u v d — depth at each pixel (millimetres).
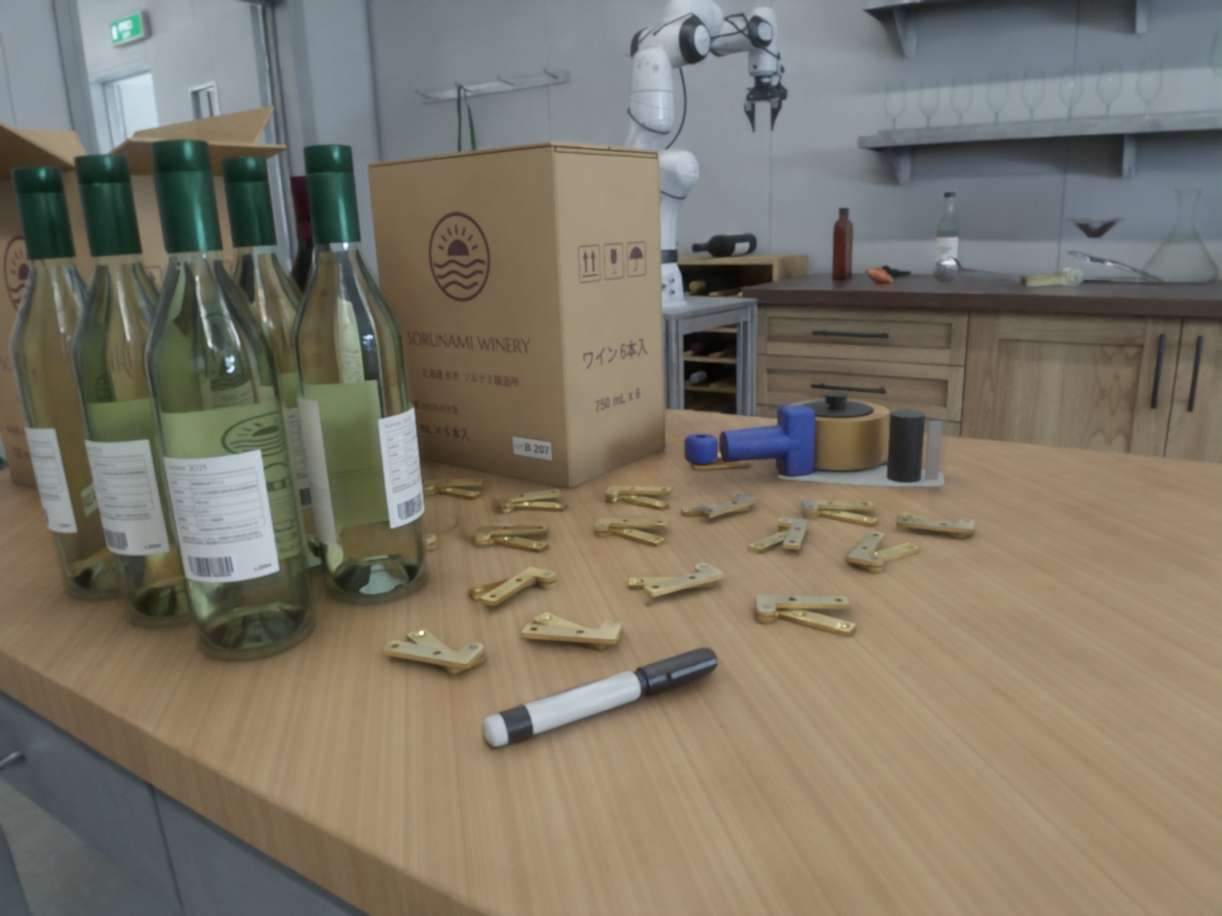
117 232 514
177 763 436
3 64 2506
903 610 554
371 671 502
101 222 509
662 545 682
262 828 402
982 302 2026
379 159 3838
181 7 4333
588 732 435
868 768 396
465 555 676
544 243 780
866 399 2289
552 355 807
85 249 745
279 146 812
